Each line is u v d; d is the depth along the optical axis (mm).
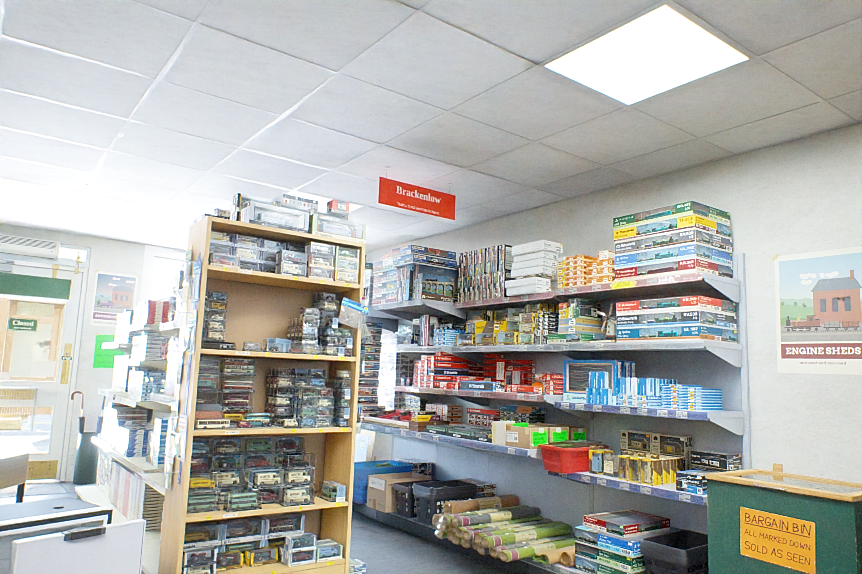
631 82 2705
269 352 2870
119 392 4573
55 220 5746
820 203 3119
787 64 2509
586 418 4022
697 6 2147
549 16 2237
